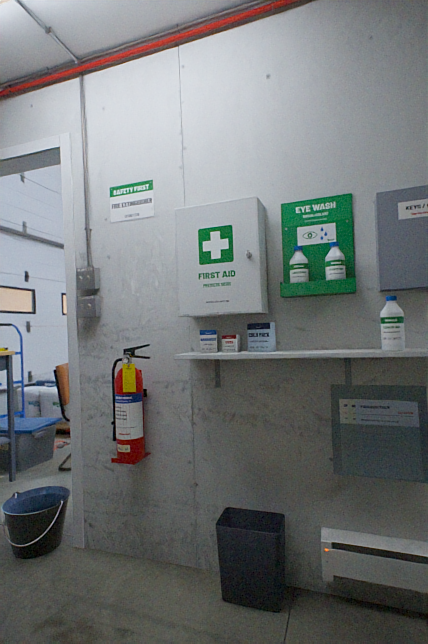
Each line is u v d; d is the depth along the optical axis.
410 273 1.328
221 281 1.503
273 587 1.413
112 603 1.500
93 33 1.700
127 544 1.816
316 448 1.521
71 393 1.909
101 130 1.860
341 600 1.470
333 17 1.498
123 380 1.649
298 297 1.539
